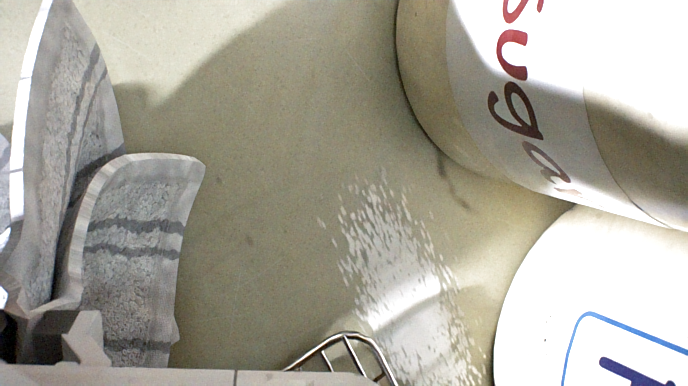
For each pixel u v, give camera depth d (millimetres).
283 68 453
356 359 474
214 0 433
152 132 430
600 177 383
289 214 466
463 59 425
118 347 419
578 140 378
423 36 451
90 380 238
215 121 442
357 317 492
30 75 335
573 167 395
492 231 521
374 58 473
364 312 493
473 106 431
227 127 445
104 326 416
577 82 364
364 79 472
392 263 495
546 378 492
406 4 463
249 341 467
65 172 348
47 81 345
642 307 453
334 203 476
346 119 471
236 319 462
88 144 406
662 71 327
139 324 424
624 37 340
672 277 452
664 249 469
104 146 413
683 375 420
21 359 281
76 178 409
